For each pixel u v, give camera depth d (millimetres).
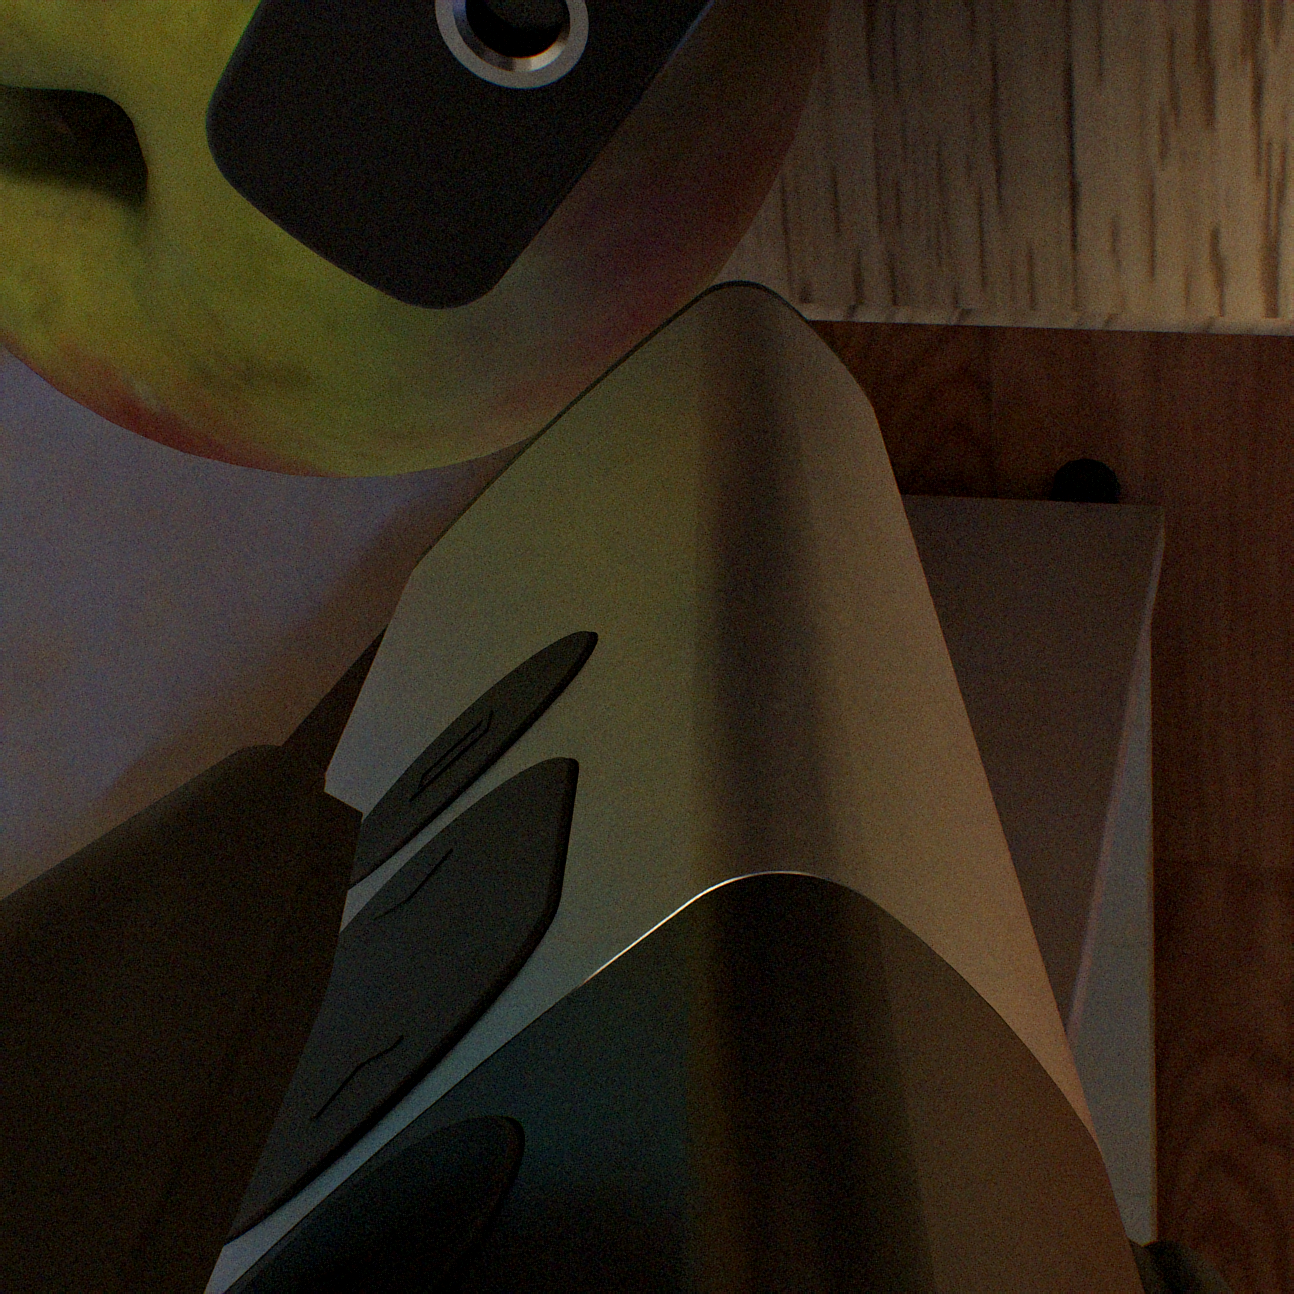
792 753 83
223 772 69
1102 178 274
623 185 218
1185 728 1246
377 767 126
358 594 1004
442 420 228
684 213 223
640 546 120
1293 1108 1345
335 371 222
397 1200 69
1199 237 275
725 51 220
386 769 123
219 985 57
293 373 223
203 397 231
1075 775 1050
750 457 125
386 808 113
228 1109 53
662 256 224
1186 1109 1359
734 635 96
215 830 65
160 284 227
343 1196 72
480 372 224
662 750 88
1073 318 283
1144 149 272
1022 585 1134
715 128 222
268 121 125
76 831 892
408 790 112
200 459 911
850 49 272
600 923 77
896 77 273
